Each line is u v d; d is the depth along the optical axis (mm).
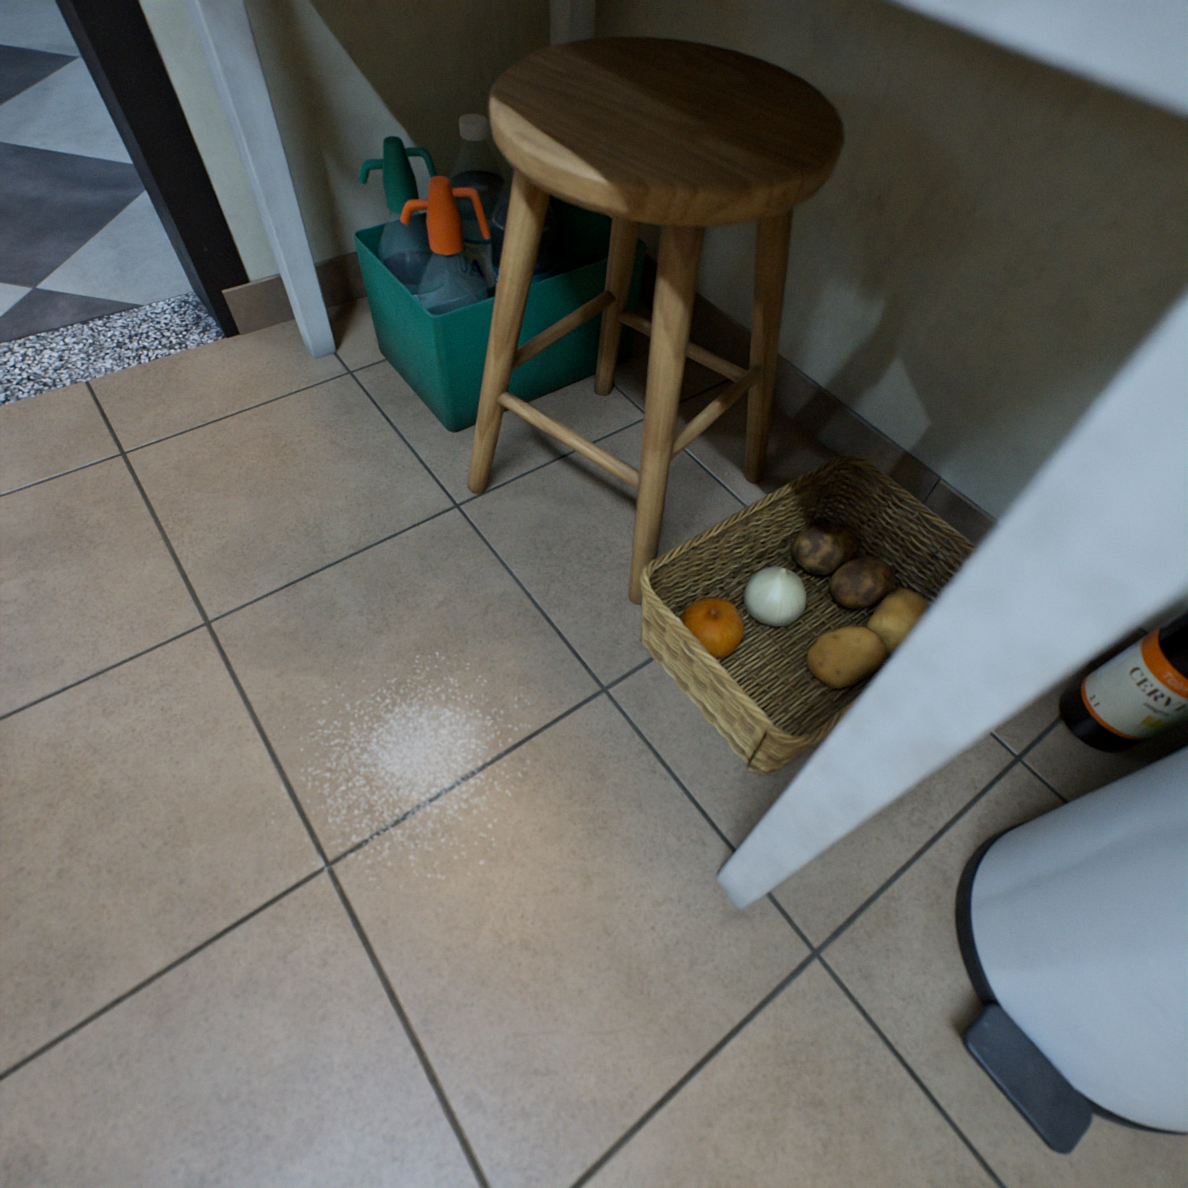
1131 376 185
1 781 673
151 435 948
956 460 862
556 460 970
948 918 655
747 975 617
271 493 902
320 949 607
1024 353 736
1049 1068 555
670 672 770
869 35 716
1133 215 610
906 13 680
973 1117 570
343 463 940
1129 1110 535
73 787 673
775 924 642
